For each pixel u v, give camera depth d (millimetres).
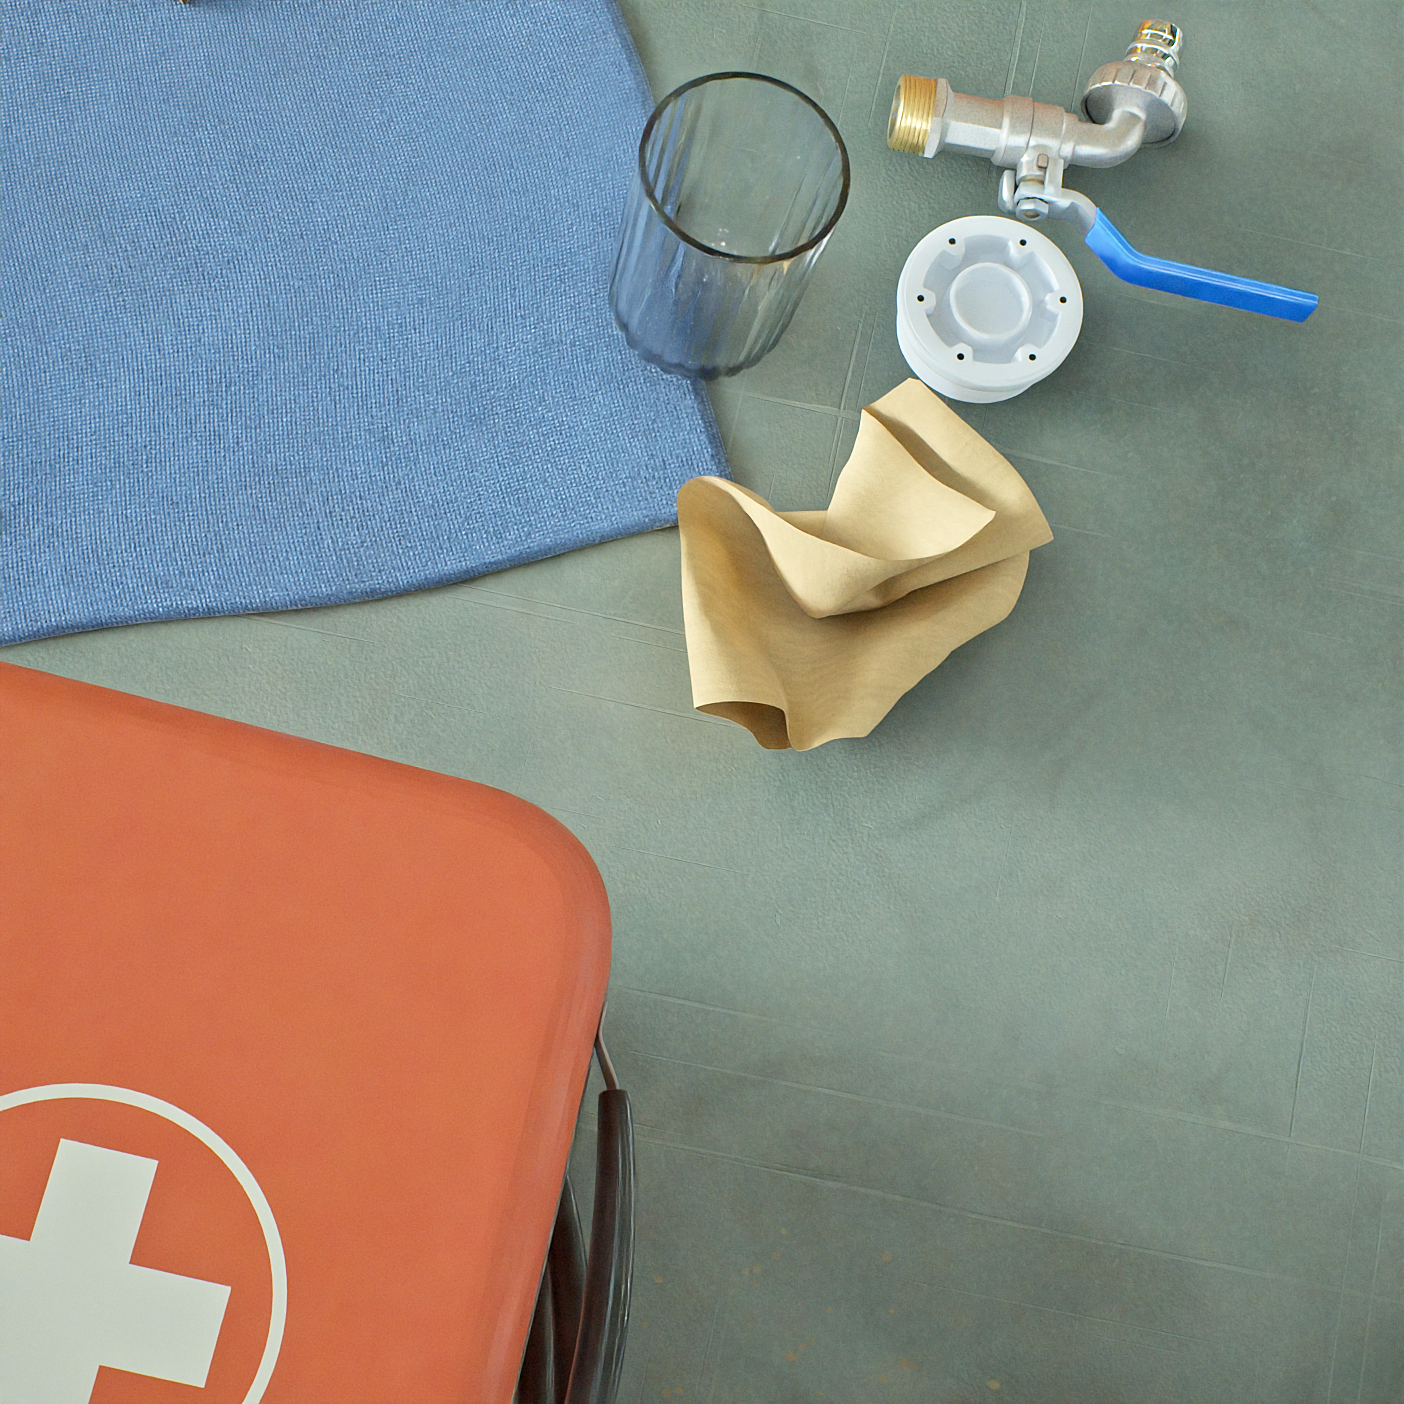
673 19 805
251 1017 459
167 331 753
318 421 750
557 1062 469
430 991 467
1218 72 823
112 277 756
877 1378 688
